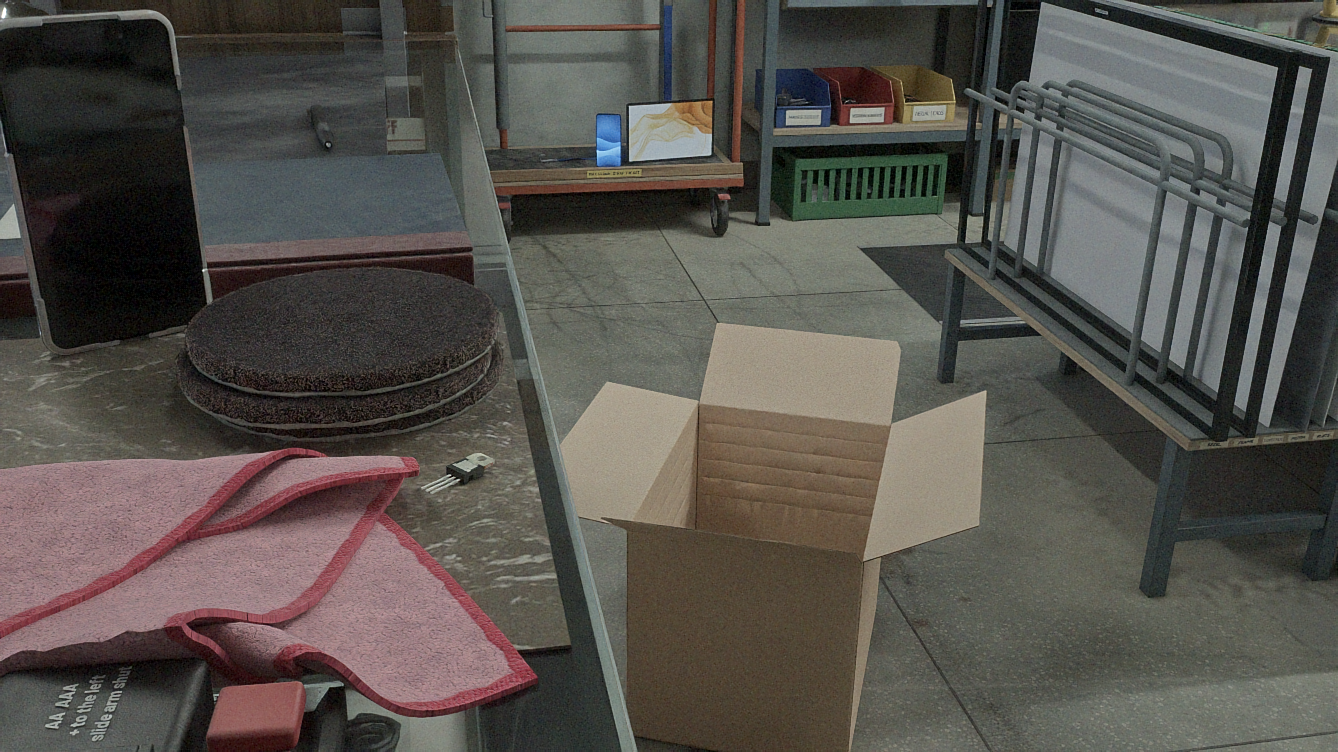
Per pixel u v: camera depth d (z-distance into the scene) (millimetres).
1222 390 1878
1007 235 2788
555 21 3994
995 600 2042
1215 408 1899
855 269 3565
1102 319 2379
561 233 3837
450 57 1353
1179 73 2149
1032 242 2677
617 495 1663
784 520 1992
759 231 3887
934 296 3364
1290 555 2186
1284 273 1816
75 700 303
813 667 1606
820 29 4169
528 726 353
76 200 541
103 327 565
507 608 385
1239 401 2022
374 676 349
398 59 1373
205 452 477
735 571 1579
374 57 1269
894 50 4246
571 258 3617
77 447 480
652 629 1644
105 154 543
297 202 720
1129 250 2316
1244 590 2082
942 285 3445
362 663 355
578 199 4187
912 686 1834
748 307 3270
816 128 3856
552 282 3426
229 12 1380
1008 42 3960
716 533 1426
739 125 3740
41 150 527
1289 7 2627
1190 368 2104
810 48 4187
